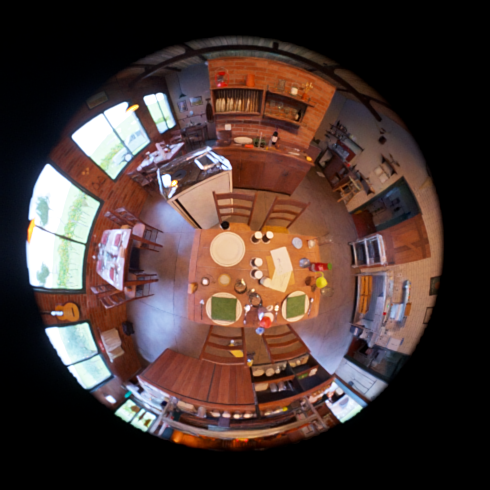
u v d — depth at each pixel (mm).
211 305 597
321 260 1430
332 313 1136
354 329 780
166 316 1182
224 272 687
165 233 1563
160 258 1444
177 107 1022
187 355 975
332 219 1667
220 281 642
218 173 735
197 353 1008
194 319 588
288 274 671
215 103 429
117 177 836
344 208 1795
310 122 488
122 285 624
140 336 972
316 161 2255
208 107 1292
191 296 636
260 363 948
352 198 1480
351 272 1330
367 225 1698
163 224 1612
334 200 1842
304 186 1893
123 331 763
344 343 800
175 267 1413
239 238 727
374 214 1777
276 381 499
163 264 1418
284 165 1099
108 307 403
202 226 1387
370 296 776
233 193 689
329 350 840
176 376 459
